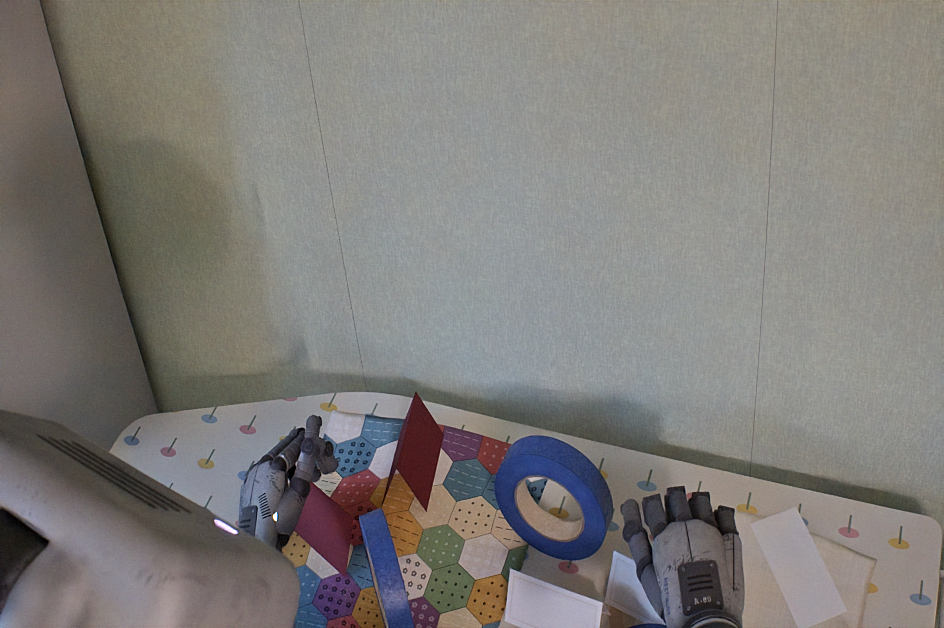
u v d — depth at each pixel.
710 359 1.313
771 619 1.168
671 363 1.339
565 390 1.427
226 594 0.448
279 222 1.455
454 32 1.203
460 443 1.378
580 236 1.288
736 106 1.125
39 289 1.449
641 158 1.202
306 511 1.296
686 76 1.128
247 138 1.397
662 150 1.186
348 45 1.264
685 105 1.147
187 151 1.448
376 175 1.352
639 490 1.303
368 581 1.259
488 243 1.344
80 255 1.523
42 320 1.463
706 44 1.101
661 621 1.173
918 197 1.098
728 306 1.263
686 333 1.306
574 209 1.271
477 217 1.329
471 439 1.380
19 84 1.360
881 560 1.198
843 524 1.236
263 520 1.166
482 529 1.290
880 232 1.137
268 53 1.312
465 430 1.391
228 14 1.302
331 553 1.276
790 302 1.227
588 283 1.321
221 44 1.330
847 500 1.256
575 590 1.224
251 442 1.417
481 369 1.462
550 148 1.239
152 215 1.541
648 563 0.969
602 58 1.154
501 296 1.382
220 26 1.316
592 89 1.178
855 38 1.036
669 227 1.236
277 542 1.168
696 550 0.940
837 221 1.150
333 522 1.266
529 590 1.188
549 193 1.272
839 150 1.106
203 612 0.435
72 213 1.495
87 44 1.412
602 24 1.133
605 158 1.219
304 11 1.260
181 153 1.454
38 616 0.424
